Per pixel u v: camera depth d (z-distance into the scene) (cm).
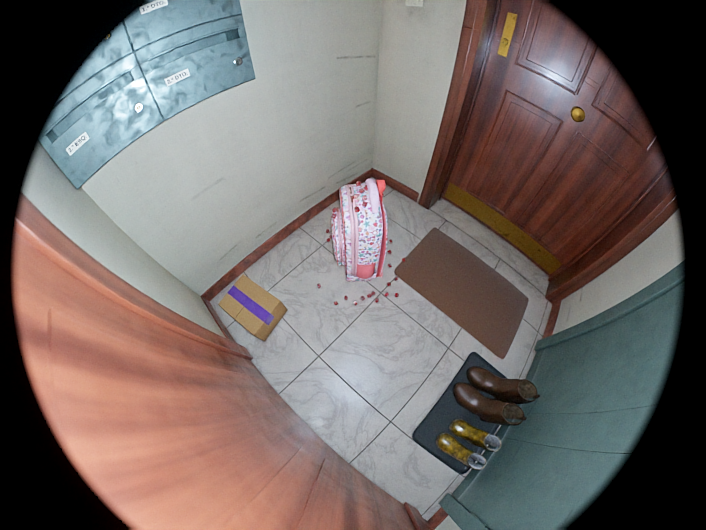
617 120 30.9
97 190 34.5
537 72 44.7
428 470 61.4
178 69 27.2
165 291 56.4
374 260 85.6
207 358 49.1
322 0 40.2
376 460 65.0
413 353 86.4
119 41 12.7
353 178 130.8
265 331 86.3
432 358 84.9
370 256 82.9
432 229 118.9
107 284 24.7
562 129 53.2
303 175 99.1
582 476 18.9
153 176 47.7
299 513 22.7
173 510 9.0
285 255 111.9
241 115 57.7
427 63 65.2
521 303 94.3
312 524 21.0
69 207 22.5
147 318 34.4
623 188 43.1
